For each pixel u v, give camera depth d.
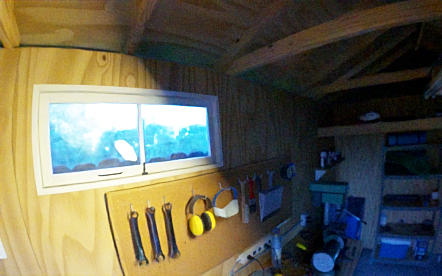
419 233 1.392
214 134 1.082
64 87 0.560
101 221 0.625
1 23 0.260
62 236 0.512
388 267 1.571
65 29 0.578
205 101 1.045
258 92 1.341
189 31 0.887
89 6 0.549
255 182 1.220
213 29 0.925
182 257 0.828
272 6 0.838
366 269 1.733
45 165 0.523
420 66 1.600
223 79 1.111
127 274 0.636
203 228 0.805
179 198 0.844
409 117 1.392
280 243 1.234
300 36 0.789
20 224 0.406
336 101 2.675
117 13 0.641
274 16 0.853
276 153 1.454
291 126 1.656
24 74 0.447
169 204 0.752
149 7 0.612
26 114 0.462
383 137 2.089
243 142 1.196
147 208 0.738
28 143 0.466
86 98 0.641
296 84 1.888
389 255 1.651
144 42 0.846
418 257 1.296
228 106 1.125
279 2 0.804
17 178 0.426
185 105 0.957
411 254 1.474
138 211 0.711
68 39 0.628
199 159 0.996
